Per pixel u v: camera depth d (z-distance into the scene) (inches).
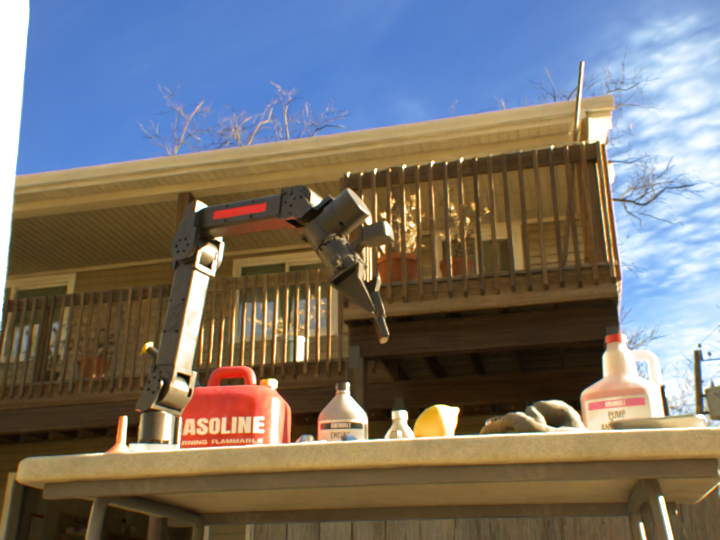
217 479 57.08
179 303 61.91
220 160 366.79
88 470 57.83
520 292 247.00
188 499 68.73
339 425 74.66
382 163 360.49
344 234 57.87
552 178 255.92
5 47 11.99
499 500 69.91
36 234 425.19
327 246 57.00
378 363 329.39
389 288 256.20
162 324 441.82
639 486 56.70
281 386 336.04
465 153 352.27
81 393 357.09
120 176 380.25
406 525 137.20
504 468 53.34
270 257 439.10
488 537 133.51
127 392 352.17
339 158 362.05
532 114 336.50
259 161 365.08
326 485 55.37
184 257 62.33
